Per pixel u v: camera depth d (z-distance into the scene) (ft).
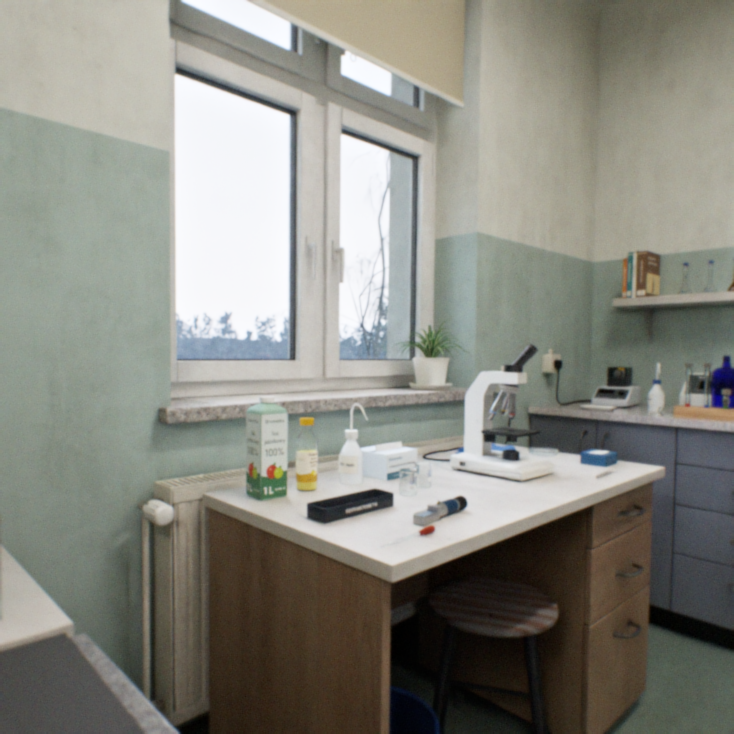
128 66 4.404
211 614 4.466
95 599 4.389
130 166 4.444
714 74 8.557
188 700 4.531
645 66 9.261
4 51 3.843
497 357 8.025
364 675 3.201
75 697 1.519
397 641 6.776
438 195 8.045
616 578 5.197
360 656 3.221
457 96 7.391
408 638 6.912
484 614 4.421
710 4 8.574
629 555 5.384
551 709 5.134
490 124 7.689
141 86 4.478
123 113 4.392
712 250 8.627
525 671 5.317
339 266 6.808
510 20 7.915
